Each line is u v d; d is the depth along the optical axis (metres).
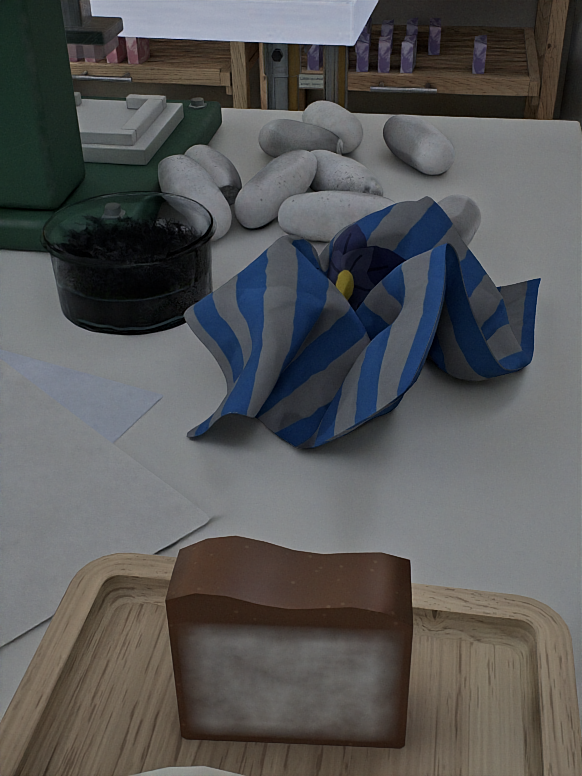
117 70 2.138
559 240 0.640
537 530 0.408
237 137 0.813
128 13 1.107
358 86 2.070
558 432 0.465
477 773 0.307
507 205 0.688
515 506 0.421
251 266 0.474
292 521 0.414
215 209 0.630
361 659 0.292
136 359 0.525
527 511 0.418
